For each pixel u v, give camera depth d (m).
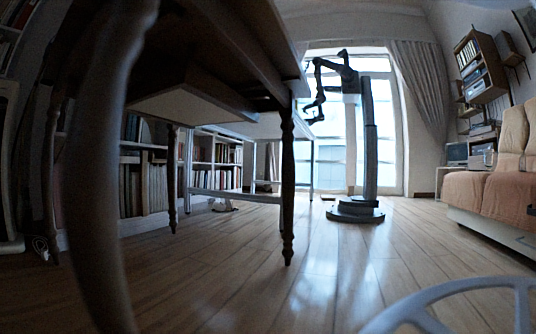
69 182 0.085
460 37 1.322
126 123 0.813
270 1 0.274
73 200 0.085
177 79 0.383
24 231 0.388
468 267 0.386
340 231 1.104
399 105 2.508
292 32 3.017
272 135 2.230
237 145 2.683
